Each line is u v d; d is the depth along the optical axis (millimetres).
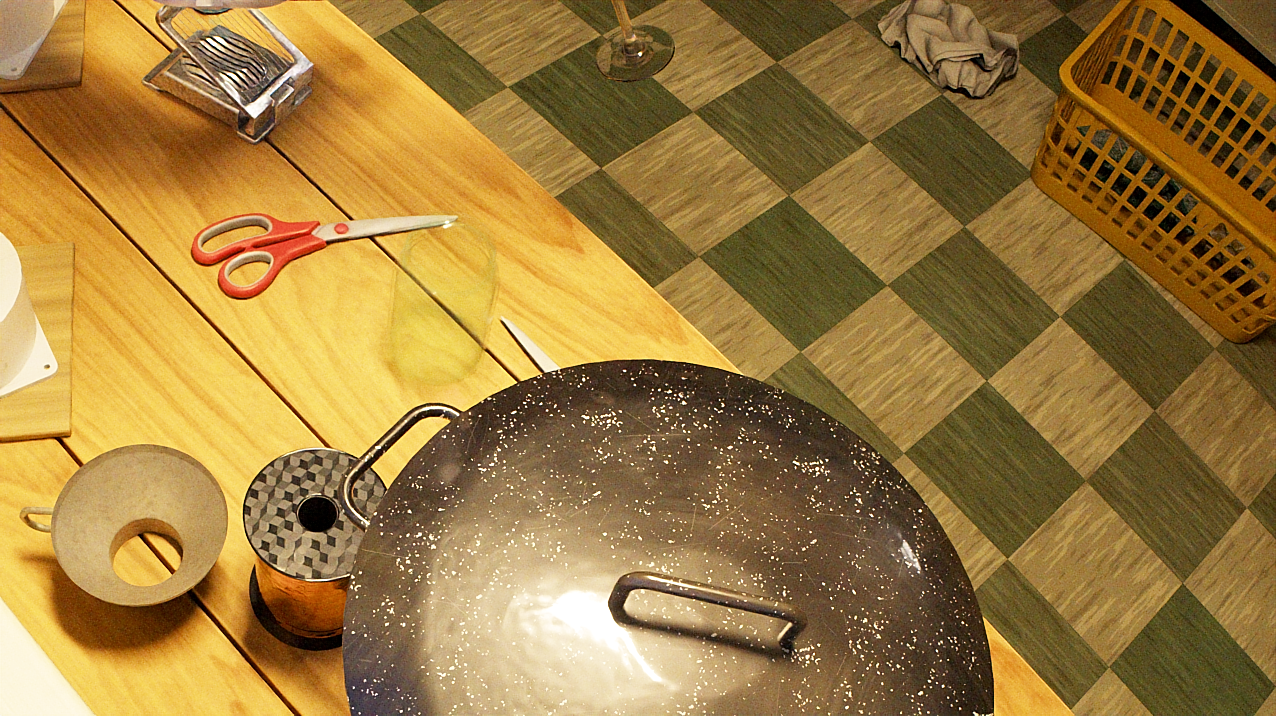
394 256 1105
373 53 1175
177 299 1070
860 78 2403
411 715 713
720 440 774
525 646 717
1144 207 2208
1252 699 2070
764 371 2156
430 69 2293
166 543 1002
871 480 786
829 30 2438
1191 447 2216
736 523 748
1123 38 2553
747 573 734
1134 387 2241
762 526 750
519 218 1129
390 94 1161
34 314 1037
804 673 723
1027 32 2514
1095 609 2087
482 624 722
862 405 2157
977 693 759
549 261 1117
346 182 1124
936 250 2283
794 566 743
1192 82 2306
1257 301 2346
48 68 1126
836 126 2353
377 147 1139
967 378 2200
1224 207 2062
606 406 778
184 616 986
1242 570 2147
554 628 719
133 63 1147
